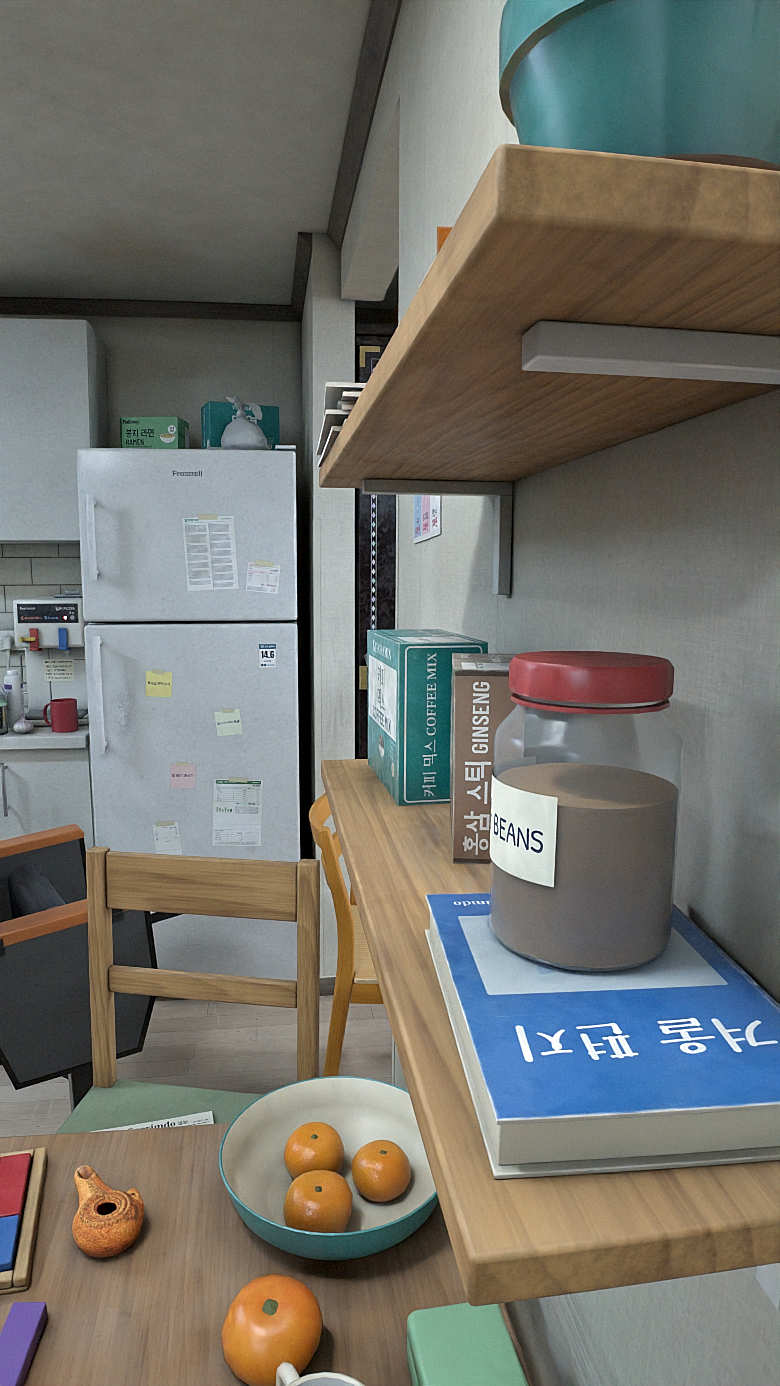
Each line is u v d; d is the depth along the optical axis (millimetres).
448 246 232
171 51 1439
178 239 2312
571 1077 276
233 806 2497
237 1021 2471
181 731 2441
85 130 1708
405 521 1308
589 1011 319
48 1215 778
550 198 184
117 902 1411
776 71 231
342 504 2401
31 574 2963
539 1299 693
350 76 1524
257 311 2917
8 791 2530
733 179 189
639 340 263
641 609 490
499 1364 578
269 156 1836
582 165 184
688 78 228
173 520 2344
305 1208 736
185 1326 661
